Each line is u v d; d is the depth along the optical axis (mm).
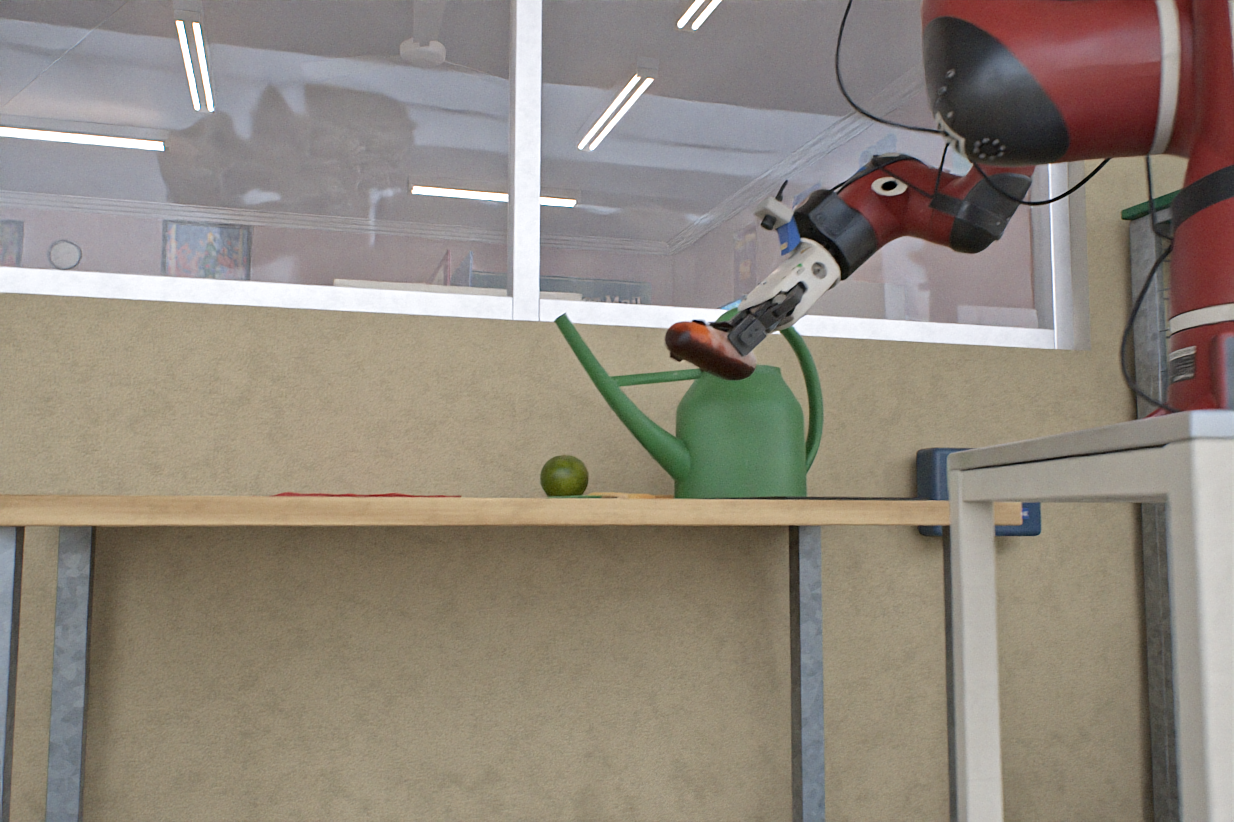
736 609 1861
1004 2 940
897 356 1995
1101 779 2041
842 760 1893
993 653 980
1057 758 2018
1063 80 895
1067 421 2090
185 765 1593
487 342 1778
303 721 1645
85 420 1595
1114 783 2048
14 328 1579
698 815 1810
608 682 1786
